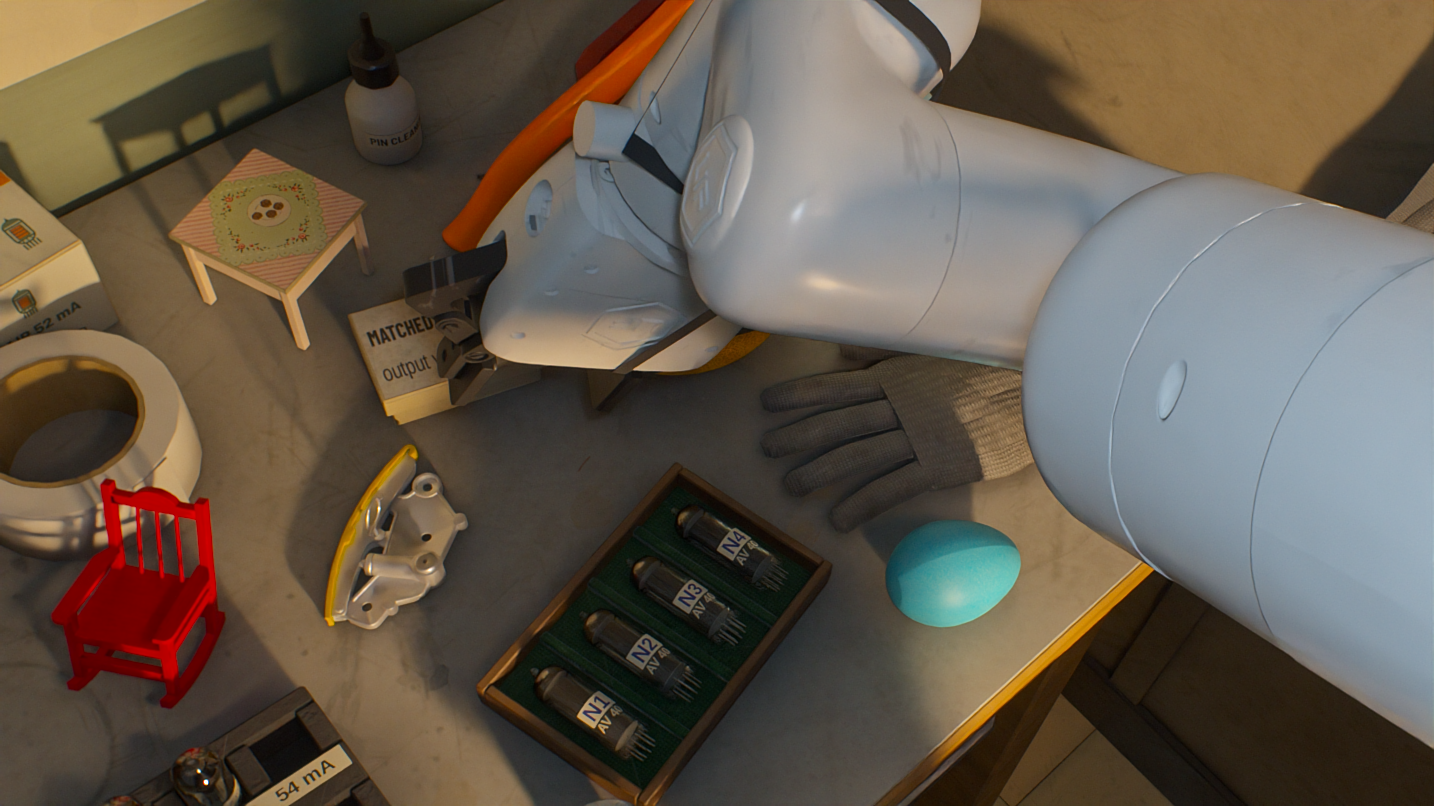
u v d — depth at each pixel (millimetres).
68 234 849
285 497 869
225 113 990
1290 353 270
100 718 791
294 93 1021
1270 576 271
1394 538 243
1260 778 1562
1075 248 326
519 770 810
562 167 556
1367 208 1048
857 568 901
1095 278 314
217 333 917
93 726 789
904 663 875
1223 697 1528
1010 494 944
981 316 453
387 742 807
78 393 864
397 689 822
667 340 614
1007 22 1208
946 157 435
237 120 1001
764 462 929
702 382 951
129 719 793
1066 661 1217
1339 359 262
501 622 851
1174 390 292
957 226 434
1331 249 285
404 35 1056
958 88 1299
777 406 936
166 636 752
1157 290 301
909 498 917
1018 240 446
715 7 480
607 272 563
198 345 911
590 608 854
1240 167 1113
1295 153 1067
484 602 855
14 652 802
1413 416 246
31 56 859
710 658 843
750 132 422
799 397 937
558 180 556
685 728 821
